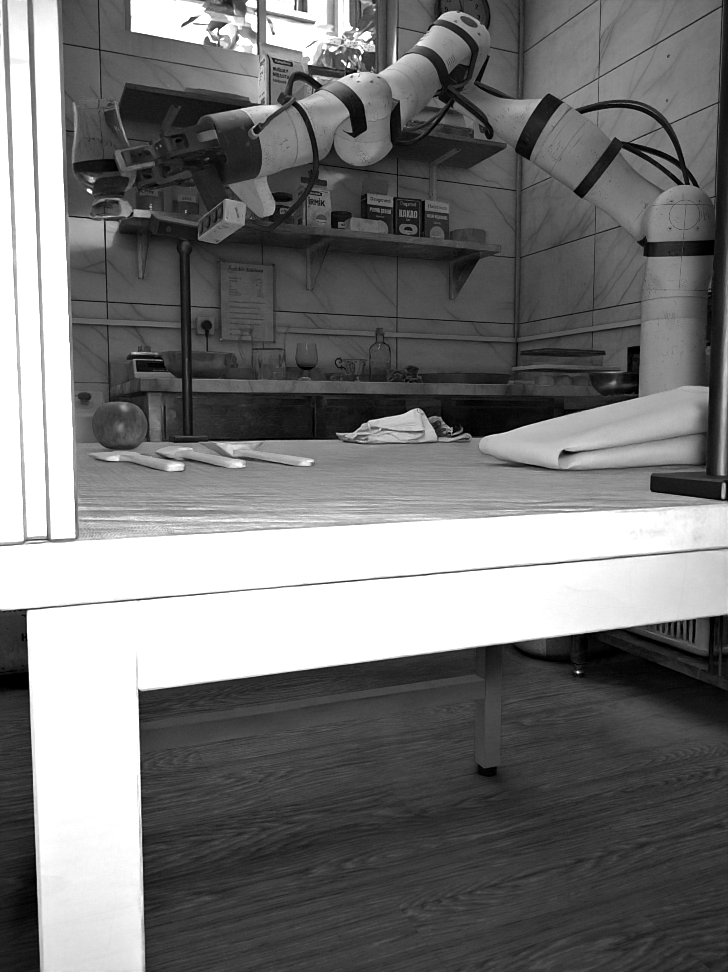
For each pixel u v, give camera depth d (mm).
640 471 693
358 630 371
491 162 3563
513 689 2311
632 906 1290
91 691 327
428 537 370
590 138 1153
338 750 1890
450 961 1160
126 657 331
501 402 2724
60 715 323
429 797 1658
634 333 2992
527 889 1336
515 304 3662
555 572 413
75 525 310
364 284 3368
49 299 299
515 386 2744
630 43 2957
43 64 292
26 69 296
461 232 3321
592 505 433
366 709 1620
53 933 329
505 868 1398
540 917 1262
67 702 323
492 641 401
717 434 484
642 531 420
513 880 1362
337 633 367
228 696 2253
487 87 1254
